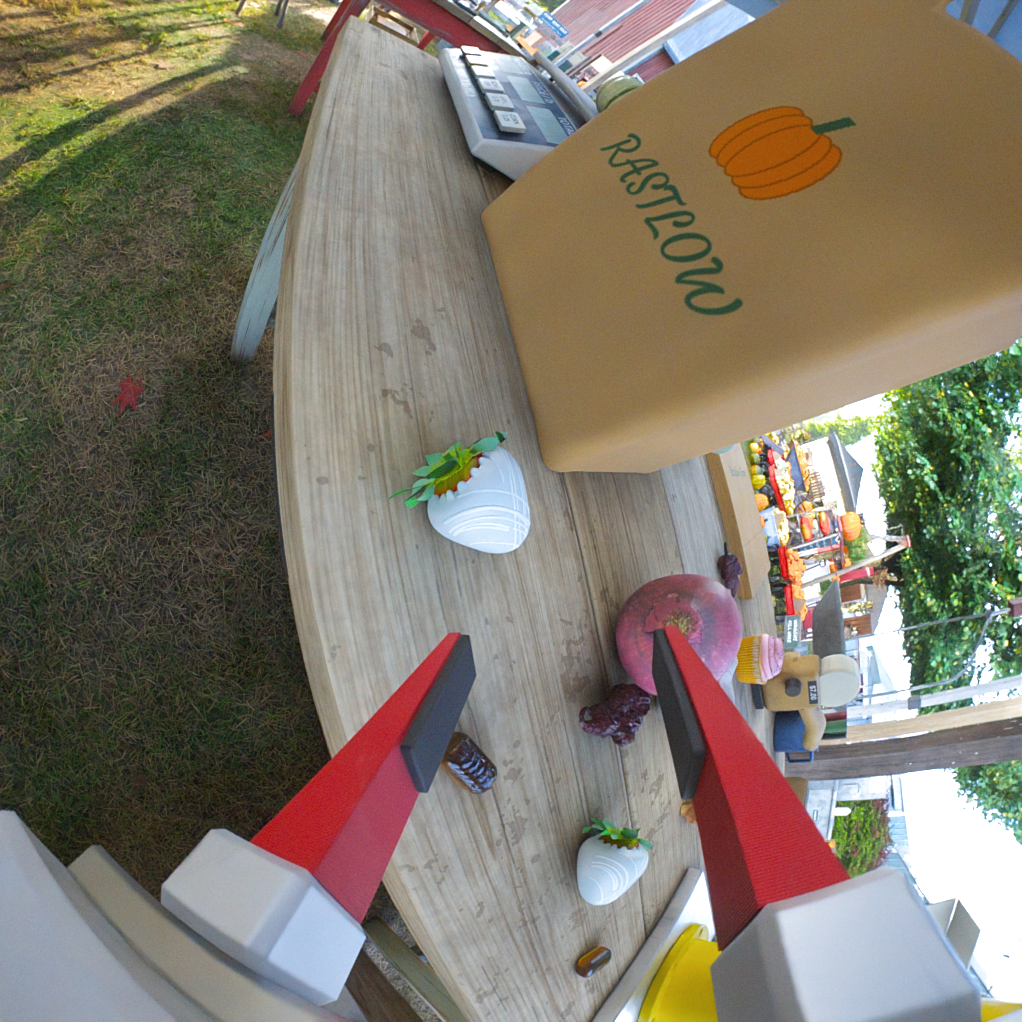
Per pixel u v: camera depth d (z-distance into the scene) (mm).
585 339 188
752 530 499
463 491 130
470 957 92
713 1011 96
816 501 10698
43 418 400
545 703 167
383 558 133
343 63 180
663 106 134
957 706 3579
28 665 299
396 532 139
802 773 813
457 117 277
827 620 780
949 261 65
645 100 140
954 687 3670
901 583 6314
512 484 137
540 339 209
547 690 170
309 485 120
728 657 167
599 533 234
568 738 171
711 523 410
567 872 143
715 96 113
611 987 128
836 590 799
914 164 62
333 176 154
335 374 136
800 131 91
